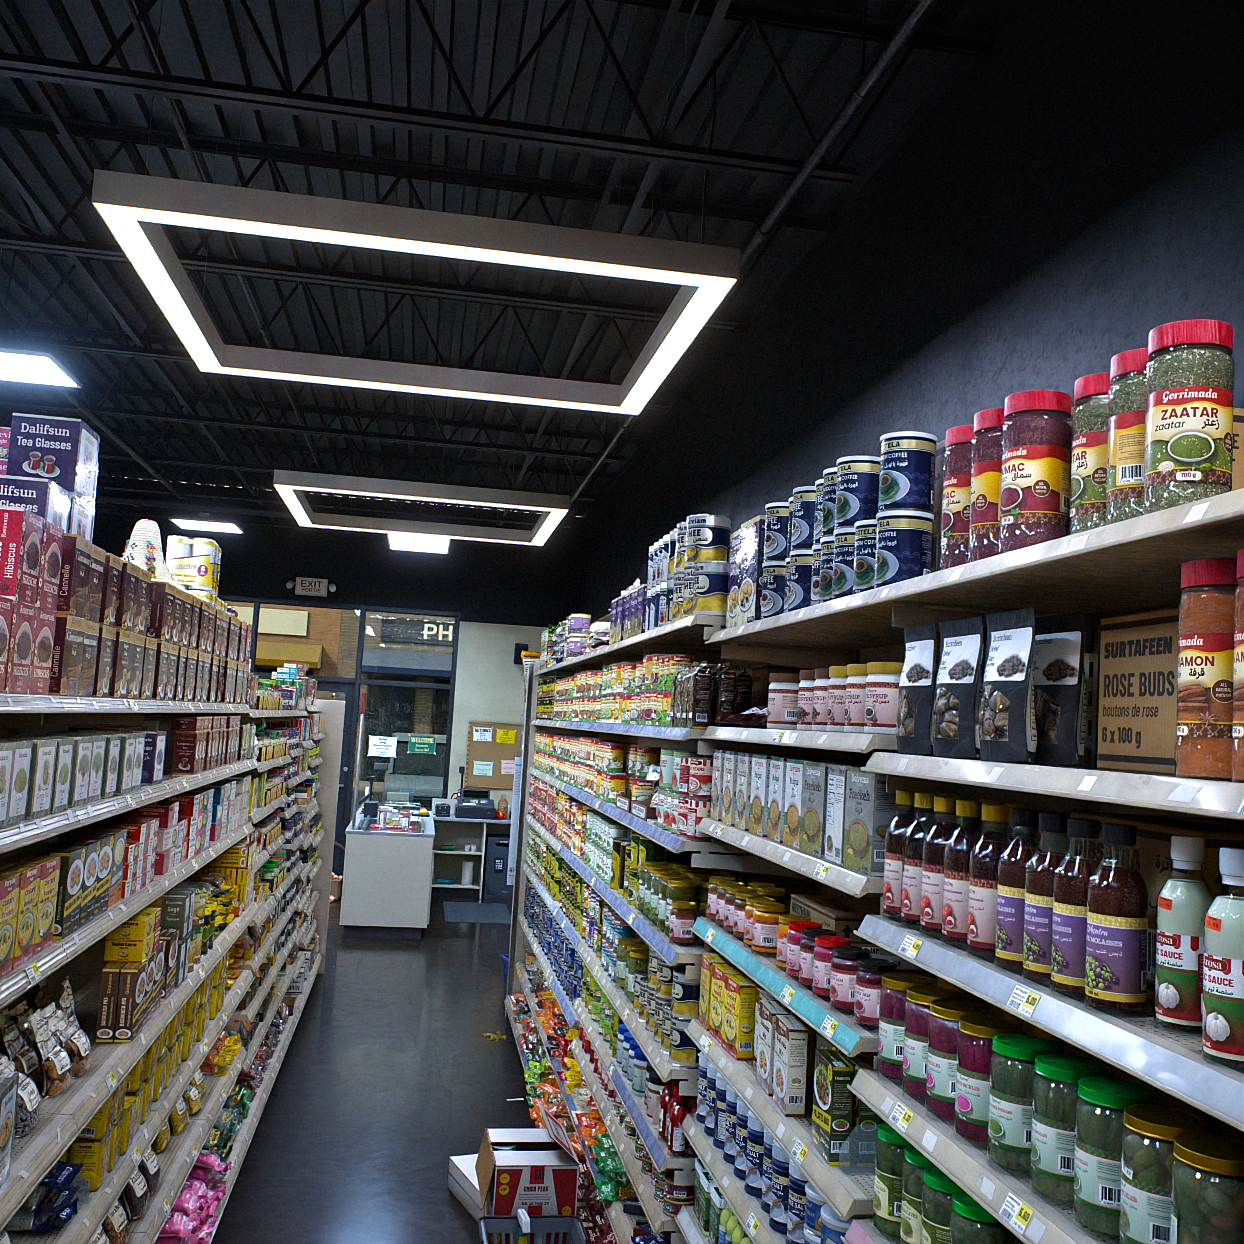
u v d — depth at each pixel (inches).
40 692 93.91
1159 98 122.52
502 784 546.14
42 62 143.25
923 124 184.83
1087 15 138.05
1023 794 83.50
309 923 323.29
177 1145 153.31
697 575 132.91
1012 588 73.01
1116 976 54.32
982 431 72.79
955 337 167.48
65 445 119.58
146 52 141.47
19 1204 79.90
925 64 169.76
